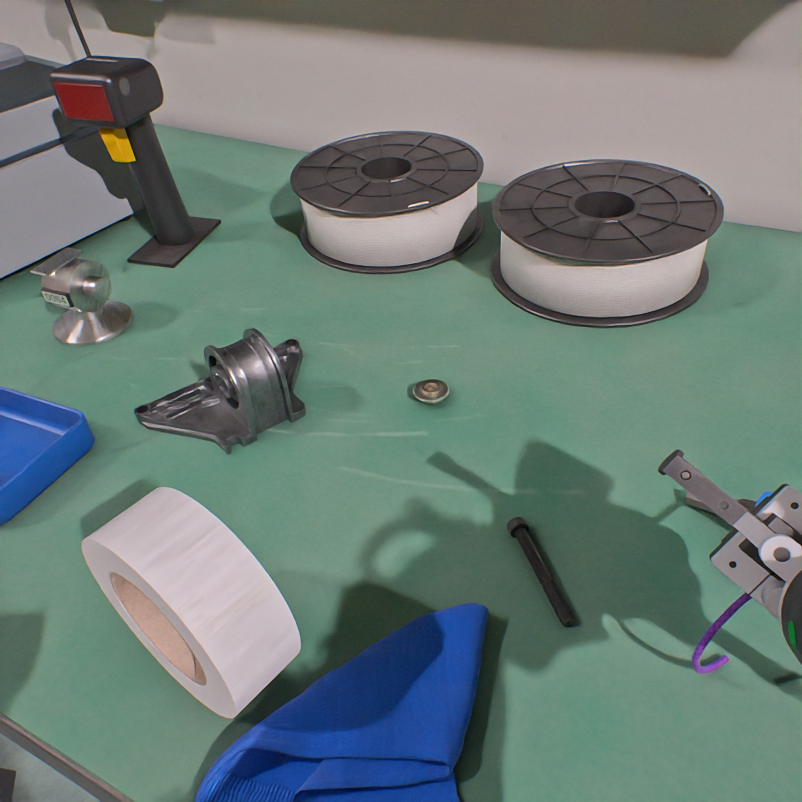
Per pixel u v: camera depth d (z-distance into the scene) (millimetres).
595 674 415
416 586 465
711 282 699
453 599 457
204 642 341
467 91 852
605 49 754
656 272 635
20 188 761
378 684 404
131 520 370
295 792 376
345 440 571
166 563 347
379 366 638
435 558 481
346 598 462
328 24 890
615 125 792
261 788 378
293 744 382
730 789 368
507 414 580
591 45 758
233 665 351
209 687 379
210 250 814
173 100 1088
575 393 594
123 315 714
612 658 421
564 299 660
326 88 944
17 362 678
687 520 491
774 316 652
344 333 679
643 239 638
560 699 405
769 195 759
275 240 822
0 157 737
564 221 670
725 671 412
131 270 791
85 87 667
